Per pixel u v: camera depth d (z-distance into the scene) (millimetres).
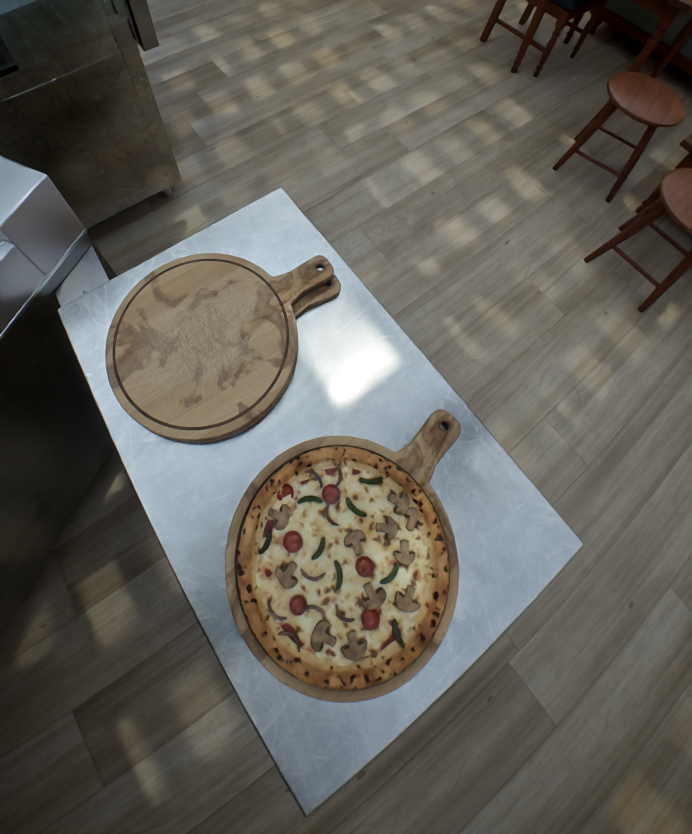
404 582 557
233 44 2605
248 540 577
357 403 711
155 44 1294
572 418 1456
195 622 1160
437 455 651
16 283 737
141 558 1244
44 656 1101
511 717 1029
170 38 2647
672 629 1114
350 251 1823
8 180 716
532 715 1028
